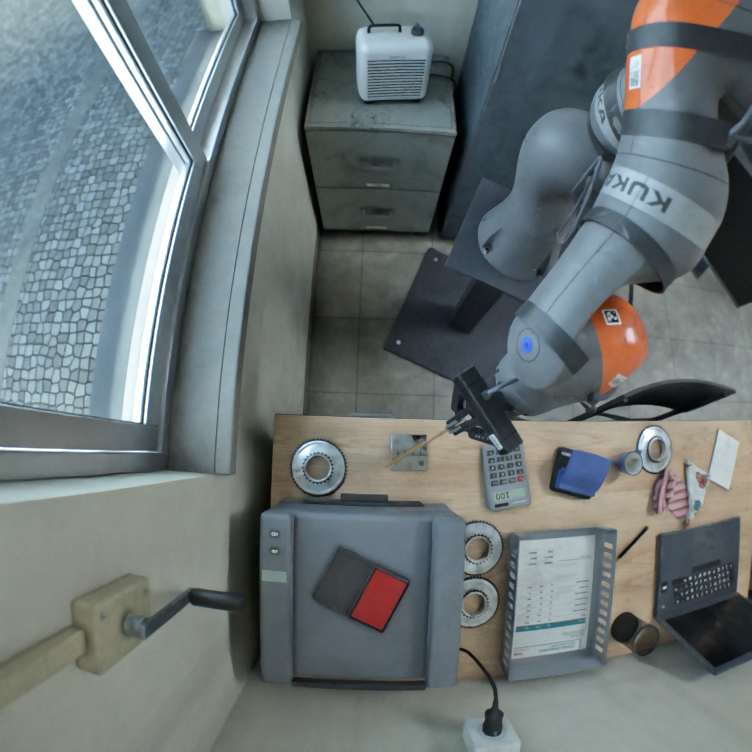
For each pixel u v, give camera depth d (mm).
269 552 598
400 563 631
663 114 255
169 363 609
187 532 497
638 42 245
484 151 1104
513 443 478
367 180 1290
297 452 818
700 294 1739
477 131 1023
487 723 503
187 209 633
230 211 691
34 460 307
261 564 595
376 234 1729
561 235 802
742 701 445
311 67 1167
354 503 756
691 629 670
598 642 723
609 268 333
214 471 608
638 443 838
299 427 833
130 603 300
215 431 616
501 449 485
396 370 1616
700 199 269
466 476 822
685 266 311
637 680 628
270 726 554
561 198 741
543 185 662
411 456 824
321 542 635
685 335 1690
